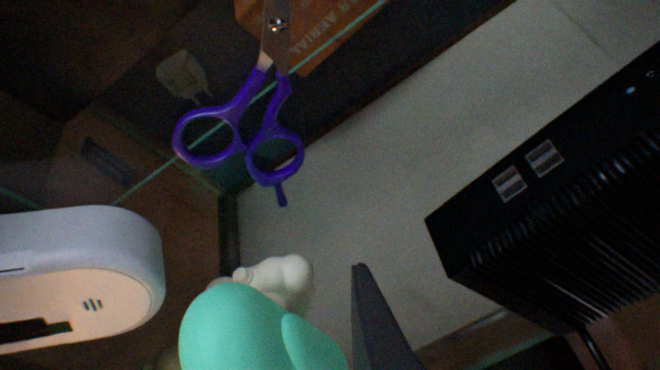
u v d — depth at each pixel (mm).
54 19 364
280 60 212
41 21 363
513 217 259
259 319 244
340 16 562
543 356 1984
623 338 2620
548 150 261
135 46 384
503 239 258
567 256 274
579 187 244
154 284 247
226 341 228
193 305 245
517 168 269
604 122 246
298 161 248
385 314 87
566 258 270
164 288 256
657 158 244
